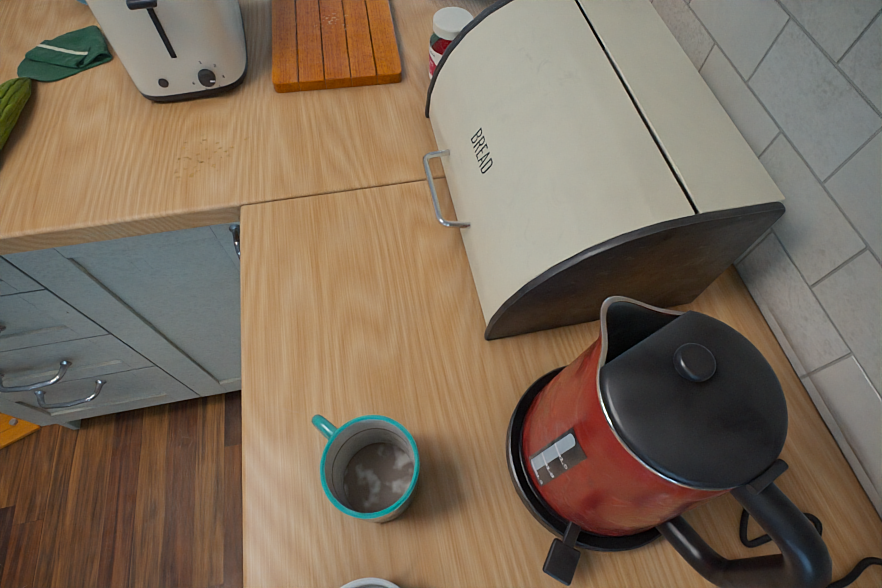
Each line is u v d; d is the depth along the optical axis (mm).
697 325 325
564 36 543
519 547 454
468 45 609
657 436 288
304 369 530
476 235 557
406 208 642
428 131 712
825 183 474
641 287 511
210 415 1389
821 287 497
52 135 682
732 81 568
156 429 1365
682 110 482
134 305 870
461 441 499
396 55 765
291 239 612
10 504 1260
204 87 710
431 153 615
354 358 538
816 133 475
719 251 474
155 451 1336
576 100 501
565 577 408
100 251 717
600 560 451
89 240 636
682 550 401
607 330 356
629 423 293
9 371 980
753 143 553
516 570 445
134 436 1353
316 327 555
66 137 681
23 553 1208
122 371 1070
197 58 673
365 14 814
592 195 451
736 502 480
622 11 559
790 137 504
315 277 586
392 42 781
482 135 558
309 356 538
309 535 453
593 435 323
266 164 670
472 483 480
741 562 346
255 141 690
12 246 617
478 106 573
